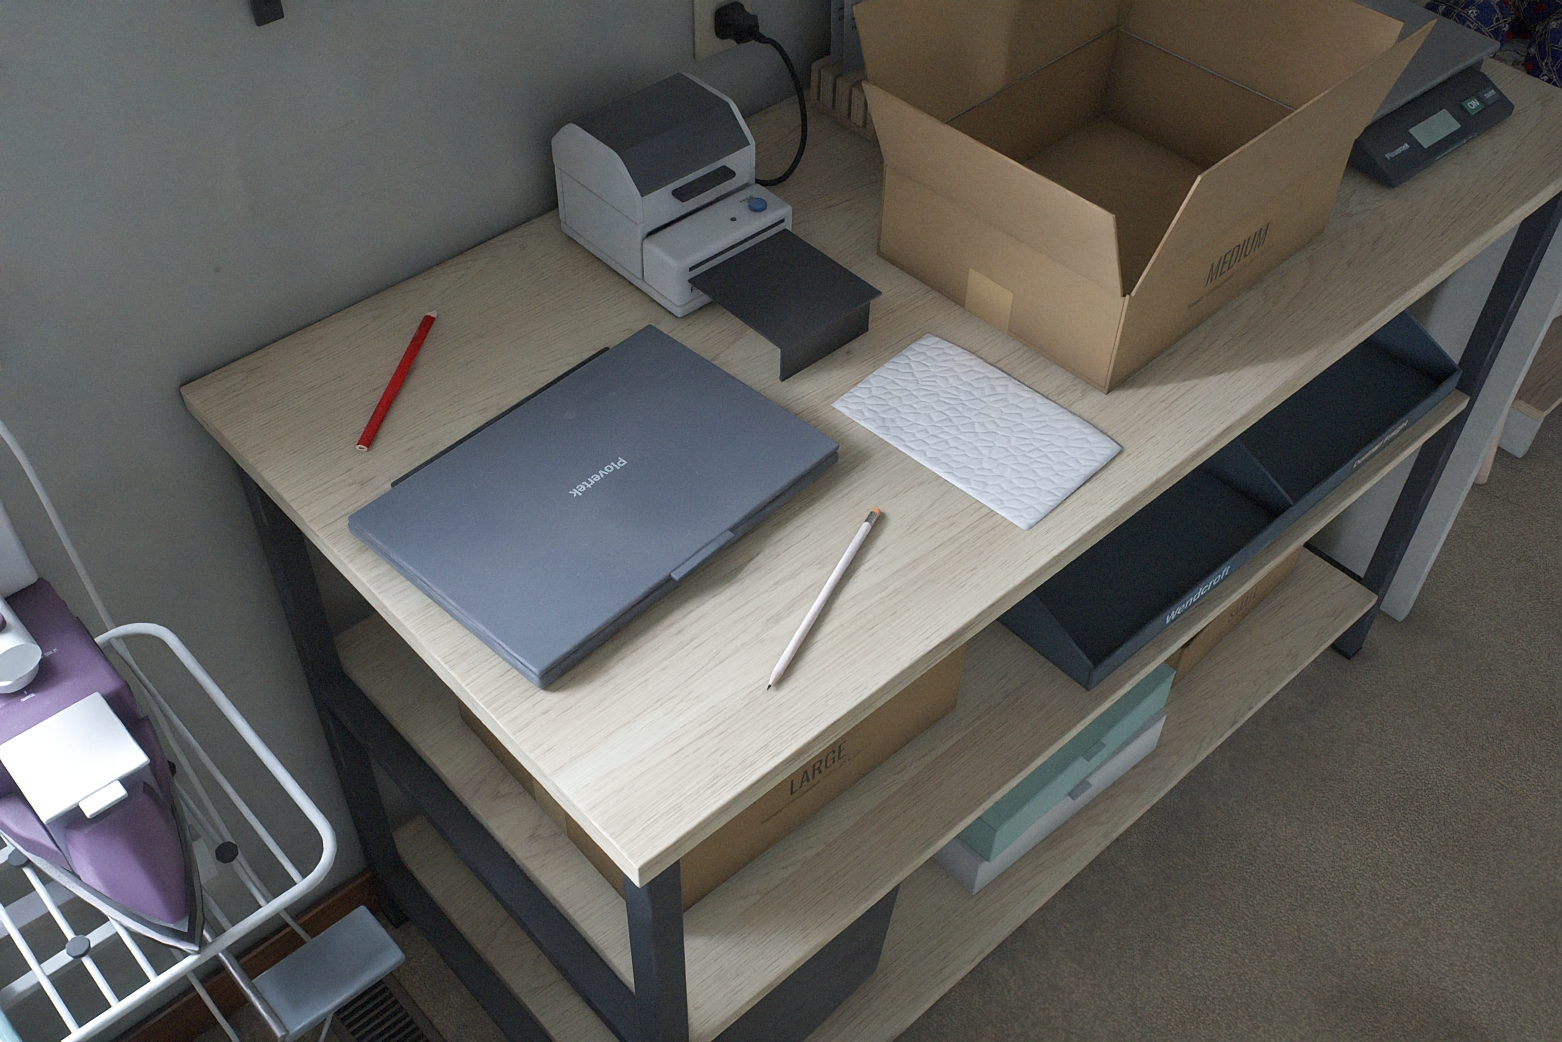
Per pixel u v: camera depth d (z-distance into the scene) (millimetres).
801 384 1275
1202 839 1978
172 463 1304
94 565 1307
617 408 1218
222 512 1372
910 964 1700
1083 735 1749
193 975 1447
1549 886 1940
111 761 892
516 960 1696
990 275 1300
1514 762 2068
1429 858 1965
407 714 1480
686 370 1250
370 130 1253
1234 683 1976
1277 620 2049
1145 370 1294
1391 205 1464
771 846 1385
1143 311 1232
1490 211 1460
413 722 1473
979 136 1408
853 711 1052
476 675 1062
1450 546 2339
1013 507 1180
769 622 1099
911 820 1408
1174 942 1878
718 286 1293
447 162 1326
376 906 1876
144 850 888
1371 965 1861
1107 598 1589
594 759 1017
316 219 1266
